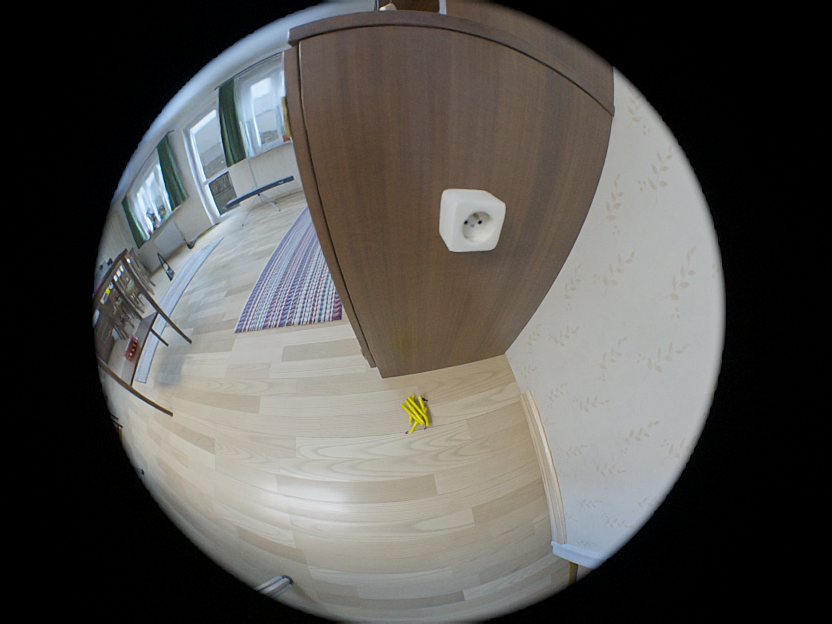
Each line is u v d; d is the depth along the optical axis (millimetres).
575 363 312
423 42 53
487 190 197
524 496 316
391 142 144
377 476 399
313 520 281
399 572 178
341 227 209
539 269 320
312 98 88
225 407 469
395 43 53
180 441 287
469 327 435
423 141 147
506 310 409
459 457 429
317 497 337
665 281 94
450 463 420
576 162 151
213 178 1554
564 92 71
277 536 201
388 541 261
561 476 279
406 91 101
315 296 826
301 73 61
